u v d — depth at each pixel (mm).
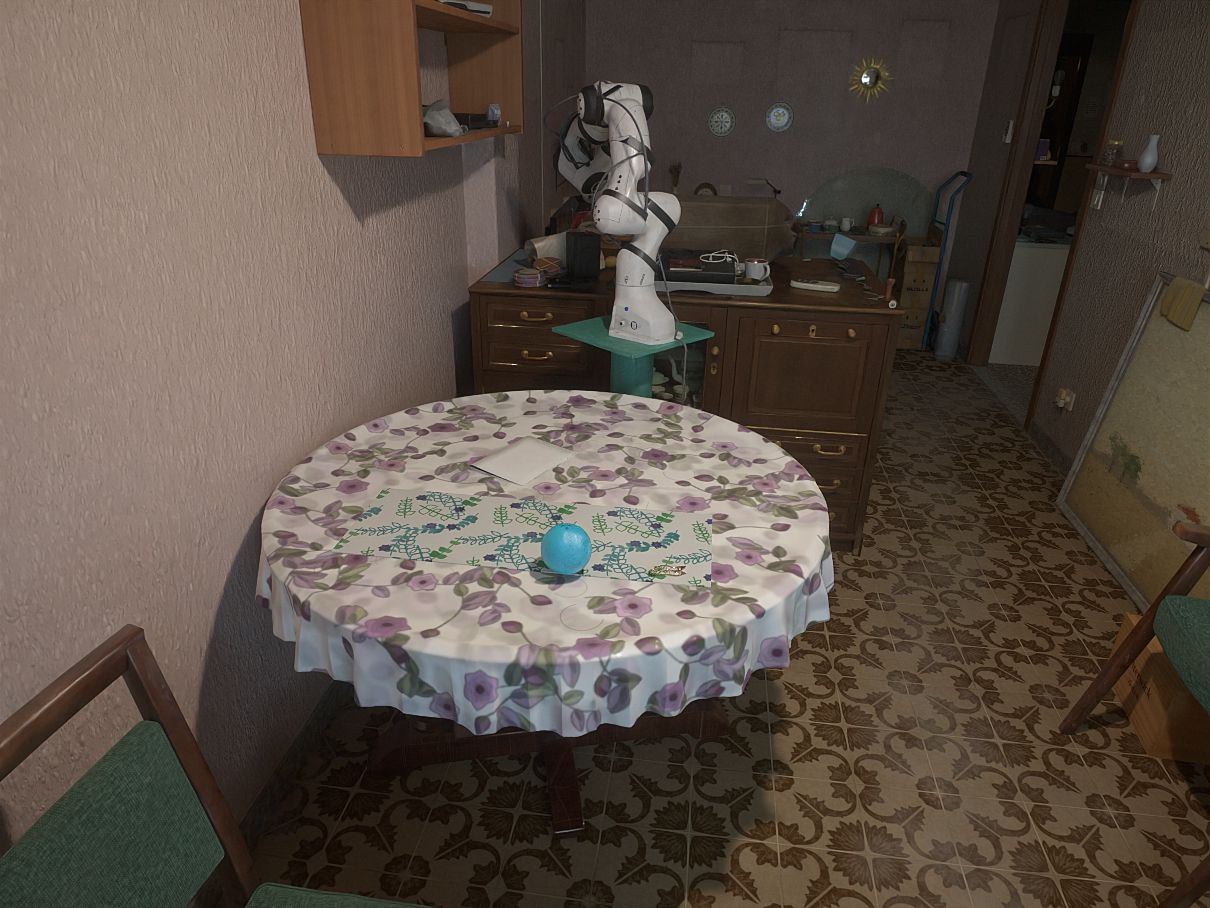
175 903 999
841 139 5260
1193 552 1834
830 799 1876
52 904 832
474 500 1628
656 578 1382
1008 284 4775
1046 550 2930
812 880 1680
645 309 2200
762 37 5070
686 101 5290
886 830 1798
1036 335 4878
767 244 2911
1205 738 1954
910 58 5006
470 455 1831
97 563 1223
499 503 1618
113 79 1177
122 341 1242
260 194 1594
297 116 1711
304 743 1939
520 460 1796
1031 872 1702
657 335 2200
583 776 1927
